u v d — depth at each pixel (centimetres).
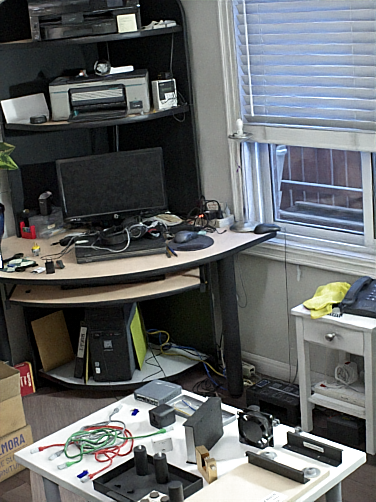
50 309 426.0
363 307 336.0
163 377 405.9
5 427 346.9
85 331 404.3
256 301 414.2
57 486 231.6
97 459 221.4
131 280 373.7
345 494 318.5
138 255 368.3
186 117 400.9
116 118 377.9
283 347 410.2
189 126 401.1
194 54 397.8
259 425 218.4
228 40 379.9
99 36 365.0
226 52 382.8
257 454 208.8
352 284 371.4
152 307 446.5
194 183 409.2
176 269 354.0
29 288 379.9
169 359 424.8
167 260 360.5
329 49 347.8
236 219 406.4
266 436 219.6
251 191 401.0
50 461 223.7
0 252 365.4
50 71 412.5
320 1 343.1
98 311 394.8
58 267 364.8
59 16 373.9
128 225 371.3
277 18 361.4
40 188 418.8
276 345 413.0
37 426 390.8
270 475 205.6
